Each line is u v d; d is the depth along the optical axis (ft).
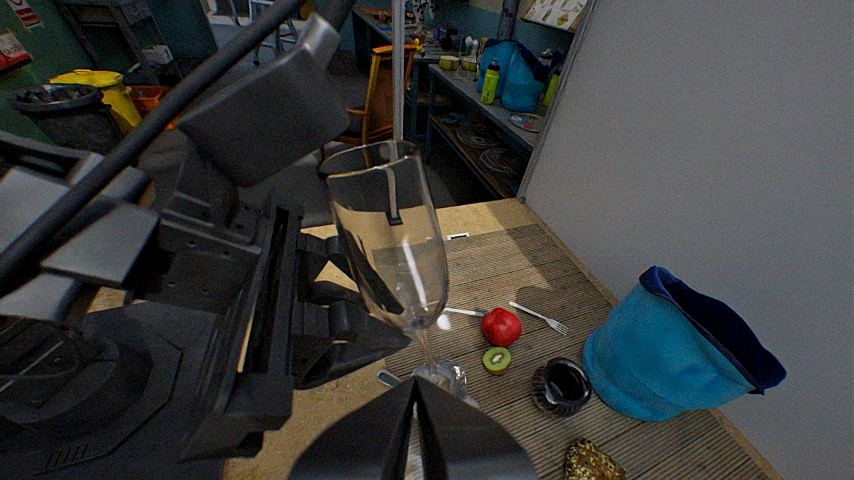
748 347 1.484
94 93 5.860
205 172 0.348
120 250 0.303
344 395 1.698
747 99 1.470
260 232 0.421
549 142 2.835
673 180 1.866
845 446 1.368
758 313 1.588
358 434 0.233
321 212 6.483
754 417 1.689
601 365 1.741
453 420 0.262
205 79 0.279
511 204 3.329
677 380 1.340
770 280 1.517
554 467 1.540
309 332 0.412
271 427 0.320
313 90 0.279
